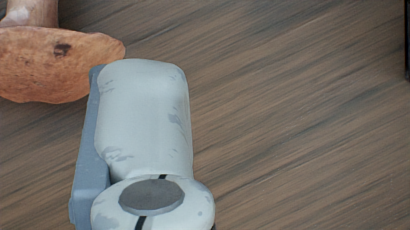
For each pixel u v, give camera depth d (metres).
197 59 0.192
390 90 0.198
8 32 0.153
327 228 0.203
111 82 0.107
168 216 0.077
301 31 0.194
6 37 0.153
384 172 0.202
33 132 0.192
